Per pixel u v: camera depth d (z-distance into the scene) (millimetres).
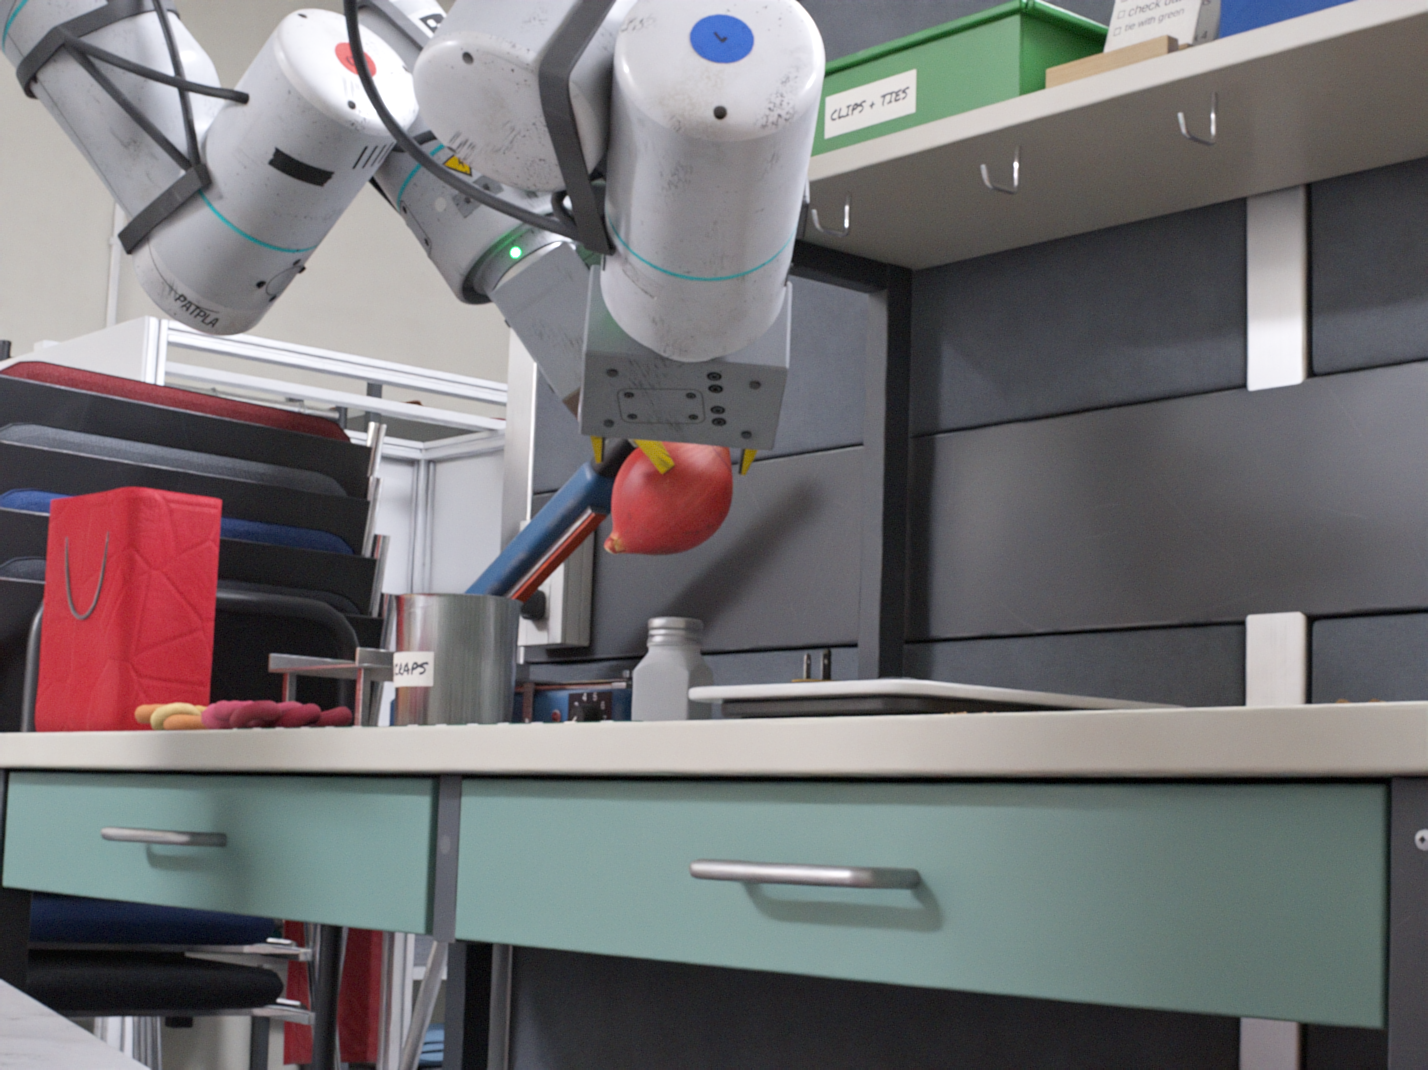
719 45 1057
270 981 2289
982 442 1768
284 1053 3985
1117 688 1642
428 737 1336
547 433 2219
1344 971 876
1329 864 887
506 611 1733
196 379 3618
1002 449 1751
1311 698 1519
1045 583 1702
